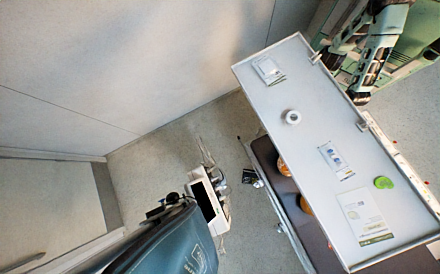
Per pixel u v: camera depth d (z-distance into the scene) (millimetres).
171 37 1064
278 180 1058
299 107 560
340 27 871
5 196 1176
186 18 992
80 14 757
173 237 276
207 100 2082
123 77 1189
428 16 658
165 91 1547
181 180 2052
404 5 513
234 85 2029
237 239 1819
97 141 1835
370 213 467
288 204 1022
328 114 540
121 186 2166
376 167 488
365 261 449
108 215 1907
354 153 505
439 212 959
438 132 1712
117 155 2266
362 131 508
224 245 1829
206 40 1209
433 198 978
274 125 561
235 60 1578
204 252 344
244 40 1382
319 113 545
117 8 798
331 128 530
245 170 1889
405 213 456
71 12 737
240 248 1797
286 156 535
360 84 631
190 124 2181
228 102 2155
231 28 1208
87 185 1830
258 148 1119
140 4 824
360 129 511
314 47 1085
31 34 747
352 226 468
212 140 2089
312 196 501
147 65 1184
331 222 480
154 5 855
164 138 2202
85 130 1561
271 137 544
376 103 1863
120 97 1361
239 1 1040
